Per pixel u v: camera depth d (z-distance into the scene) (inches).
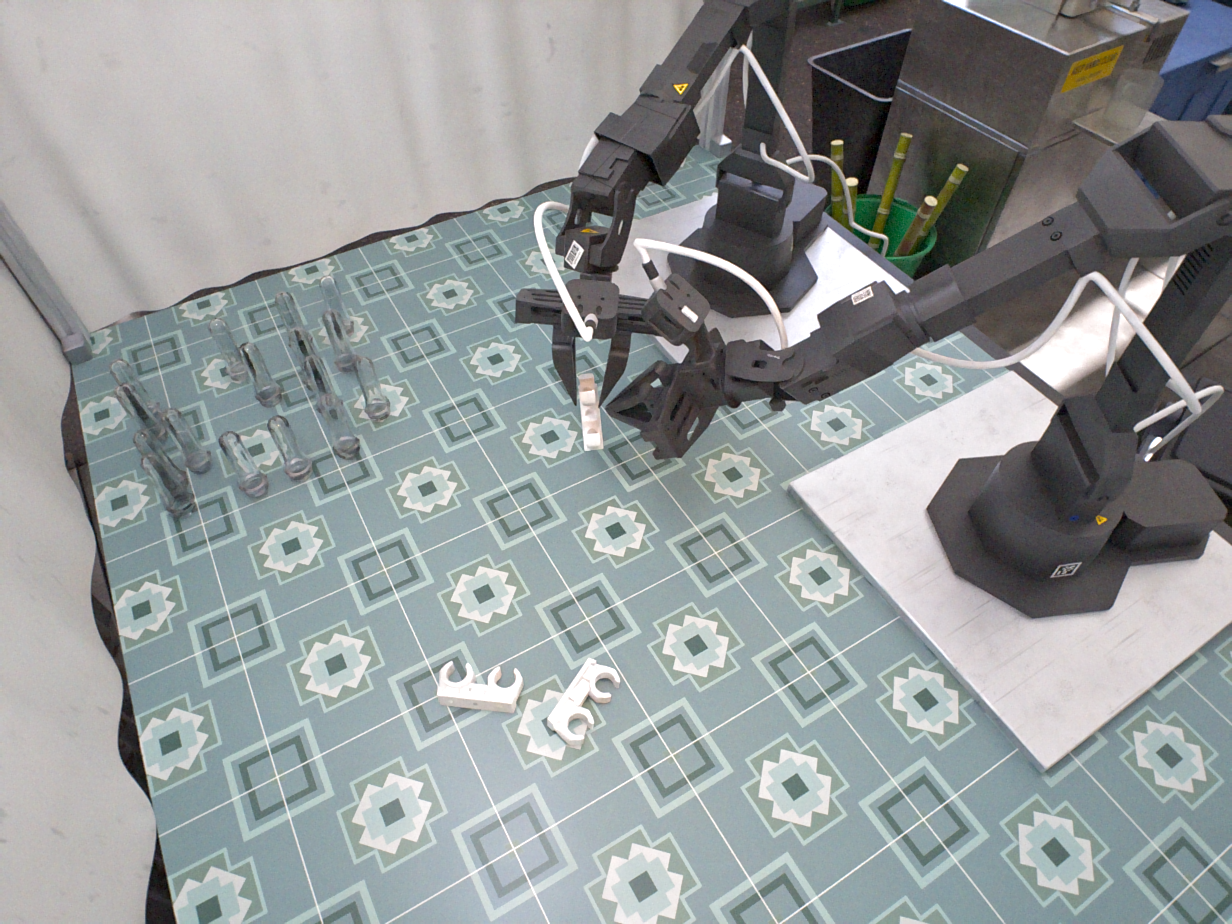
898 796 26.51
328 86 40.24
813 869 25.03
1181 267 23.01
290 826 25.75
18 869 18.64
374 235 99.63
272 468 35.64
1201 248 22.13
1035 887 24.64
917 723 28.16
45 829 20.03
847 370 24.55
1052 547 29.54
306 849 25.30
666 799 26.44
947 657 29.23
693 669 29.50
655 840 25.60
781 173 38.36
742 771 27.06
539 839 25.59
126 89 35.20
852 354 23.71
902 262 77.29
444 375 39.60
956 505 33.35
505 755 27.37
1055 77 65.50
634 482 35.25
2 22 30.98
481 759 27.27
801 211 44.55
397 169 44.92
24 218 36.36
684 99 27.77
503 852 25.32
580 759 27.30
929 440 36.20
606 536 33.36
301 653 29.78
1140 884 24.66
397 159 44.49
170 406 38.12
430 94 42.97
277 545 32.94
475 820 25.96
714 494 34.84
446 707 28.47
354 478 35.29
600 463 35.95
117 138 36.59
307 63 38.91
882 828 25.84
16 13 31.26
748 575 32.16
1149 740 27.71
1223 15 88.58
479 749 27.50
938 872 24.96
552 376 39.59
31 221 36.66
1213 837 25.55
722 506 34.41
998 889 24.62
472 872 24.93
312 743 27.56
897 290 43.36
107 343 41.09
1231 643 30.18
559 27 44.01
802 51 136.45
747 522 33.87
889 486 34.45
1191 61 79.88
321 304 43.18
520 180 49.47
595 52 45.84
